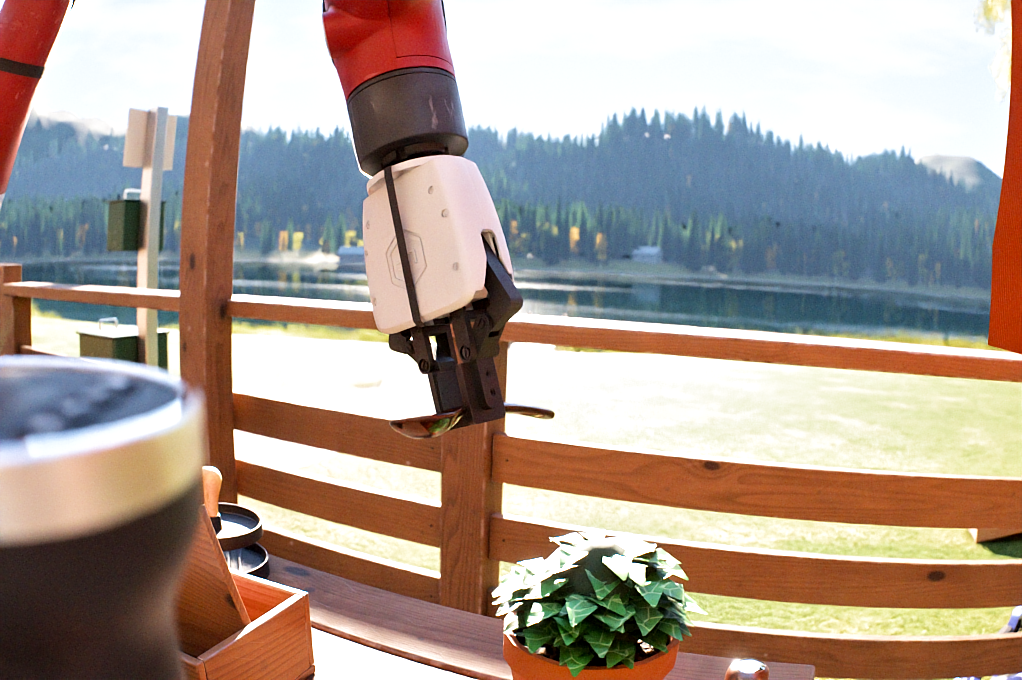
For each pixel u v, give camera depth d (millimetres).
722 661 634
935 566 1018
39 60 562
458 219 465
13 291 1942
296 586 777
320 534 2865
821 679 1739
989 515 974
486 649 669
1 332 2044
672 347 1143
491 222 485
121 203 2386
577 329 1203
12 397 101
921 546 2658
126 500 83
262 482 1569
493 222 487
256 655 510
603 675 436
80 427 89
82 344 2482
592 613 443
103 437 80
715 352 1115
